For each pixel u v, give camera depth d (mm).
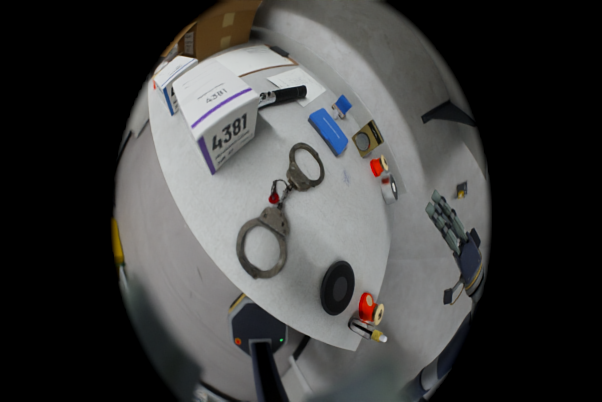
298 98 249
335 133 263
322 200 235
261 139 193
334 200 249
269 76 223
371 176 348
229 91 96
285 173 206
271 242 180
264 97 177
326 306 197
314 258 210
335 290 211
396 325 452
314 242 214
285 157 211
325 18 114
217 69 85
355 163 311
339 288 216
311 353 818
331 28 146
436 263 385
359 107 325
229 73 96
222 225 149
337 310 207
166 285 477
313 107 271
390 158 369
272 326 703
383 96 249
